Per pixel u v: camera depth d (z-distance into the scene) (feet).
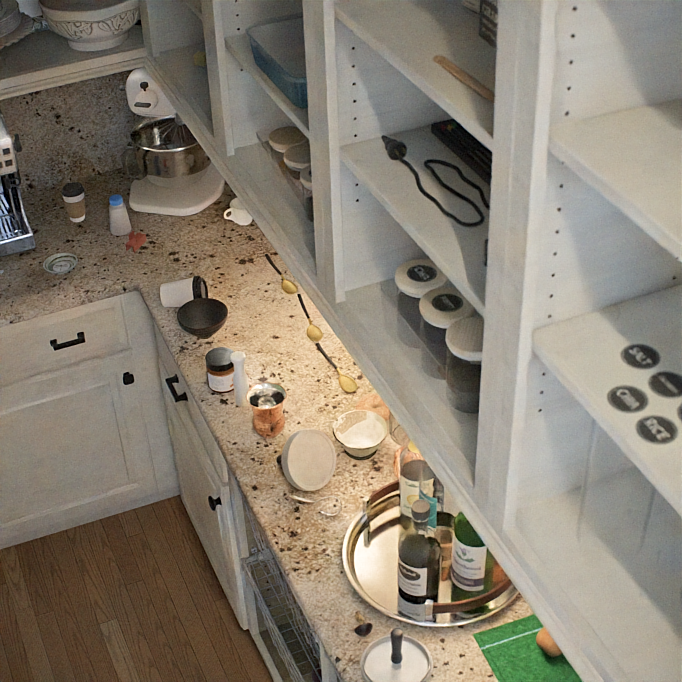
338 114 6.237
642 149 4.085
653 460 4.164
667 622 4.901
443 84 5.019
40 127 11.067
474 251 5.473
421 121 6.481
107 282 10.063
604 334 4.766
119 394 10.741
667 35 4.223
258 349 9.241
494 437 5.208
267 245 10.432
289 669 9.838
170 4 9.691
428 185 5.971
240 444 8.370
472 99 4.895
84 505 11.314
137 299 10.290
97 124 11.301
